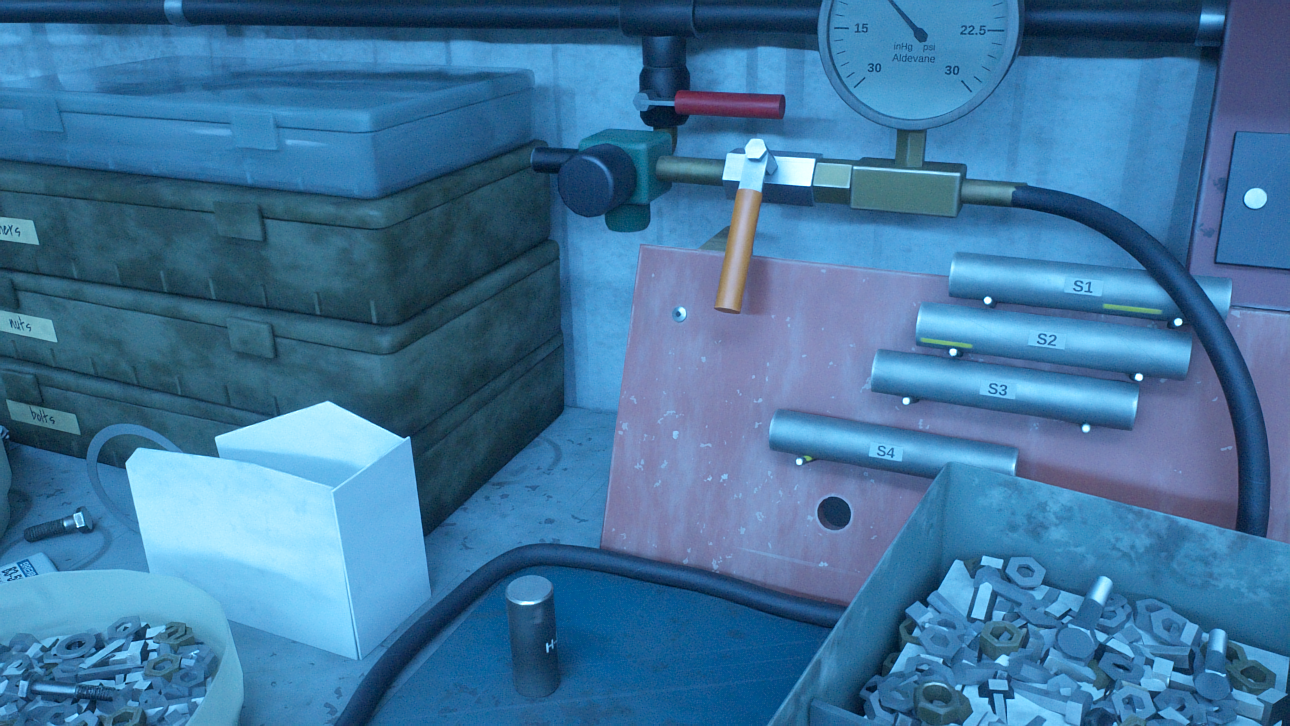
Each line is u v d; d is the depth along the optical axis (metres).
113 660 0.459
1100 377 0.481
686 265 0.562
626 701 0.475
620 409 0.577
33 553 0.607
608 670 0.495
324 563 0.495
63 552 0.607
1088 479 0.483
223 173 0.585
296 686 0.494
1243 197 0.453
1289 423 0.451
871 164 0.531
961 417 0.506
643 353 0.572
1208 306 0.433
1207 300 0.434
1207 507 0.464
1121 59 0.561
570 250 0.752
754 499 0.547
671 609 0.538
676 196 0.701
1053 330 0.470
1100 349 0.461
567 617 0.534
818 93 0.637
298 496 0.486
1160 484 0.471
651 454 0.570
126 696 0.439
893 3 0.492
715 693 0.478
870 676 0.397
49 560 0.586
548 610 0.463
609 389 0.788
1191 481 0.466
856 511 0.526
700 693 0.479
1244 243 0.454
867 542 0.524
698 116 0.675
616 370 0.779
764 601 0.528
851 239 0.664
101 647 0.475
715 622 0.527
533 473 0.681
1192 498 0.466
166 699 0.440
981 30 0.482
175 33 0.832
